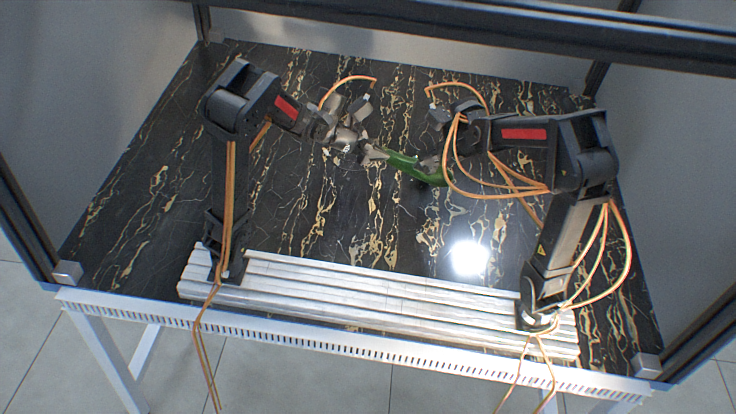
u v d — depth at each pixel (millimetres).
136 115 1417
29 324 1888
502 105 1646
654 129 1296
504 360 1068
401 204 1331
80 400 1725
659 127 1274
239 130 845
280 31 1737
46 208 1096
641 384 1057
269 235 1232
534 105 1659
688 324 1046
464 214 1324
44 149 1061
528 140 921
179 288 1074
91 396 1736
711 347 950
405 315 1078
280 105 950
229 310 1092
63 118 1107
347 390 1813
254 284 1092
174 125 1464
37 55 1000
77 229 1201
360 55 1761
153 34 1444
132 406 1595
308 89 1624
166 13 1503
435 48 1706
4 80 927
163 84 1552
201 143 1424
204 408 1738
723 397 1907
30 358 1806
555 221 905
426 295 1106
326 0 576
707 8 1153
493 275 1205
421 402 1805
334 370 1858
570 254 950
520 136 940
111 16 1228
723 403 1892
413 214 1311
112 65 1263
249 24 1734
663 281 1155
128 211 1247
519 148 1513
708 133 1077
